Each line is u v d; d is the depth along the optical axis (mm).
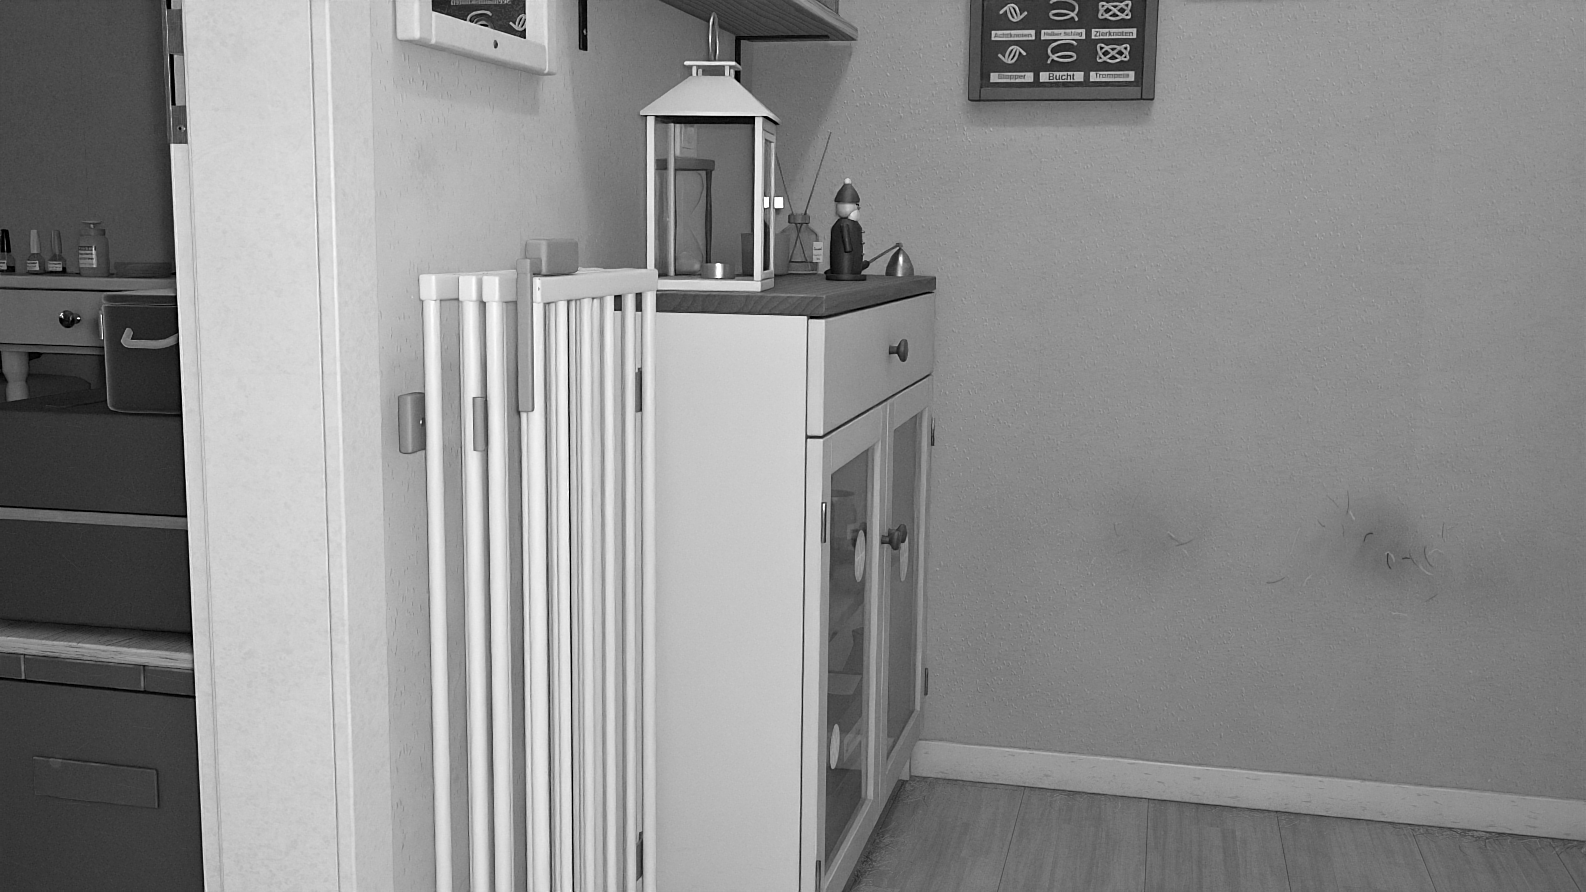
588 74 1698
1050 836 2199
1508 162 2117
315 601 1218
